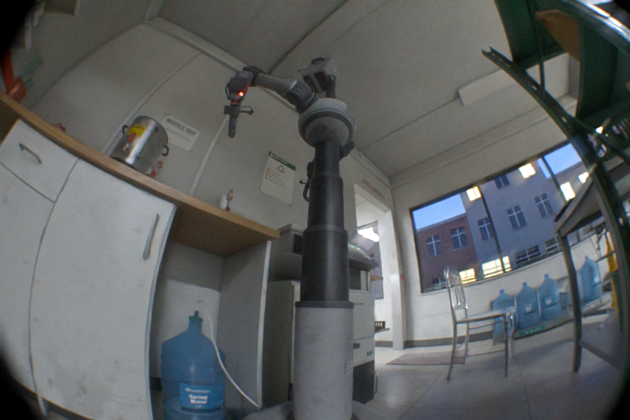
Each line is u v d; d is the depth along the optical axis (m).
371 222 3.601
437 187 2.856
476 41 1.308
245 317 0.700
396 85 2.056
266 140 1.701
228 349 0.719
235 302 0.808
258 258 0.781
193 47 1.317
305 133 0.797
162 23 1.045
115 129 0.734
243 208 1.326
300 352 0.384
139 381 0.243
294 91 0.686
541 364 0.453
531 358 0.598
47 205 0.181
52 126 0.176
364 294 0.986
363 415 0.345
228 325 0.790
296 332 0.421
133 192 0.431
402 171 3.470
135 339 0.299
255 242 0.813
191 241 0.868
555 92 1.339
